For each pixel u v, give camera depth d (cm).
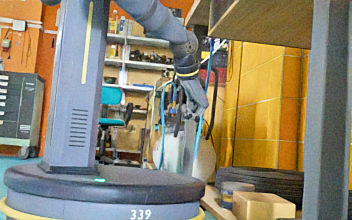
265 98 201.6
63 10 101.9
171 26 91.3
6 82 436.6
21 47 491.5
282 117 182.3
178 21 93.3
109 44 526.3
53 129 96.3
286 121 182.5
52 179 83.8
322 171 46.9
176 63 98.8
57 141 95.3
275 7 95.1
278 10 97.0
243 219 82.3
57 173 92.8
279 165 180.4
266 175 113.1
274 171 135.9
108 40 516.1
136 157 523.2
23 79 440.8
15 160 418.7
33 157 481.6
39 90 462.0
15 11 493.7
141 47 532.0
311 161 48.9
